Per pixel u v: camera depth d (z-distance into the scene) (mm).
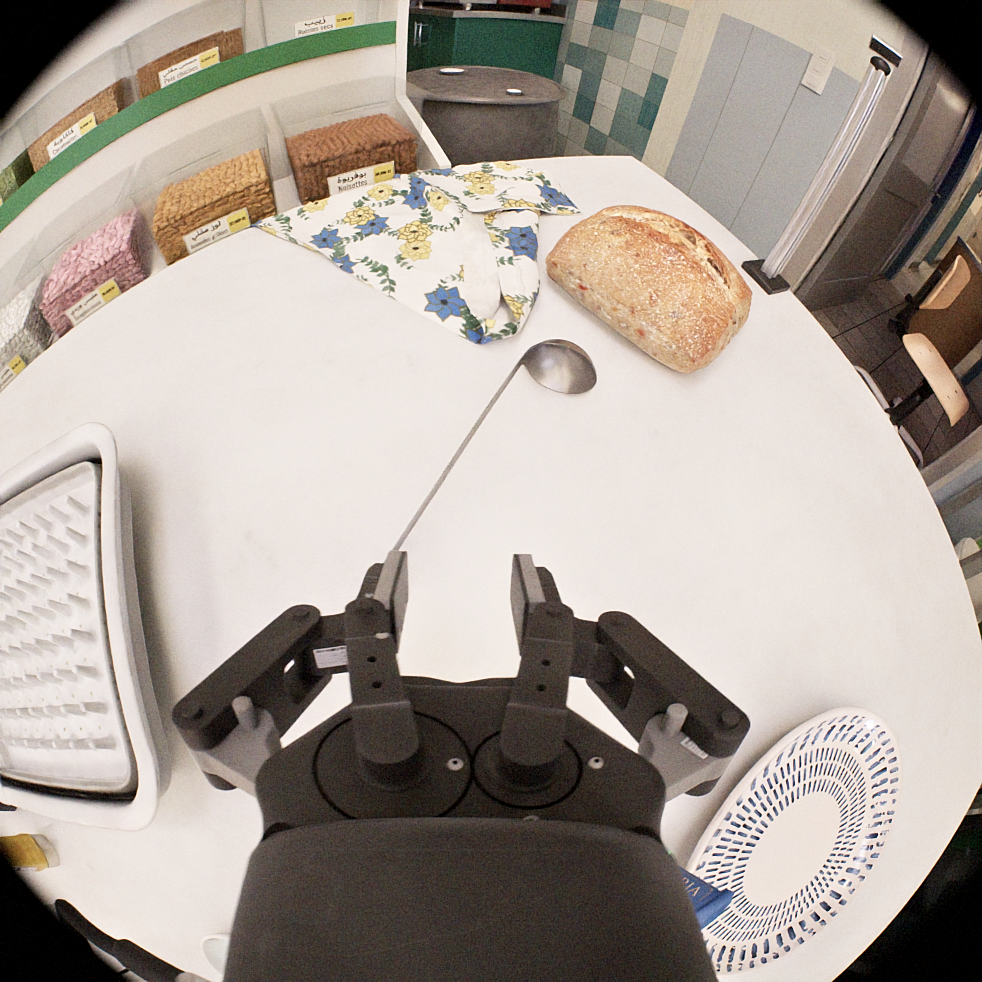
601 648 122
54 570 203
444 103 744
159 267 575
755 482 362
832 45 449
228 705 79
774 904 188
